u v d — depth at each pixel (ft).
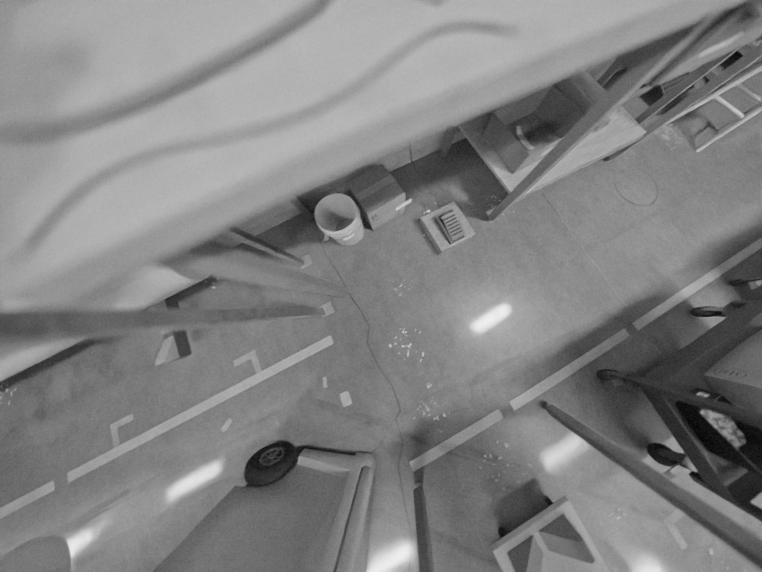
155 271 1.805
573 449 2.808
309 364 3.141
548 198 3.679
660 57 1.130
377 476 2.793
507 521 2.641
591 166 3.815
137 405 3.050
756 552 1.086
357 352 3.167
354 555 1.630
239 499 2.074
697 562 2.484
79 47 0.602
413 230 3.590
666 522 2.586
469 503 2.698
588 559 2.003
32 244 0.444
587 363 3.051
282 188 0.557
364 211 3.078
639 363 3.034
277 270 1.349
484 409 2.952
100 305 1.779
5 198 0.482
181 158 0.494
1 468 2.884
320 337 3.227
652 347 3.080
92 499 2.780
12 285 0.430
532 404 2.950
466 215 3.633
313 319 3.291
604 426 2.860
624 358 3.055
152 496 2.779
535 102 3.014
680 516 2.596
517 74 0.580
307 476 2.448
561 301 3.269
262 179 0.499
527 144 3.083
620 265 3.378
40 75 0.579
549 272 3.378
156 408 3.036
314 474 2.487
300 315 2.449
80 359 3.219
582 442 2.824
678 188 3.680
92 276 0.499
